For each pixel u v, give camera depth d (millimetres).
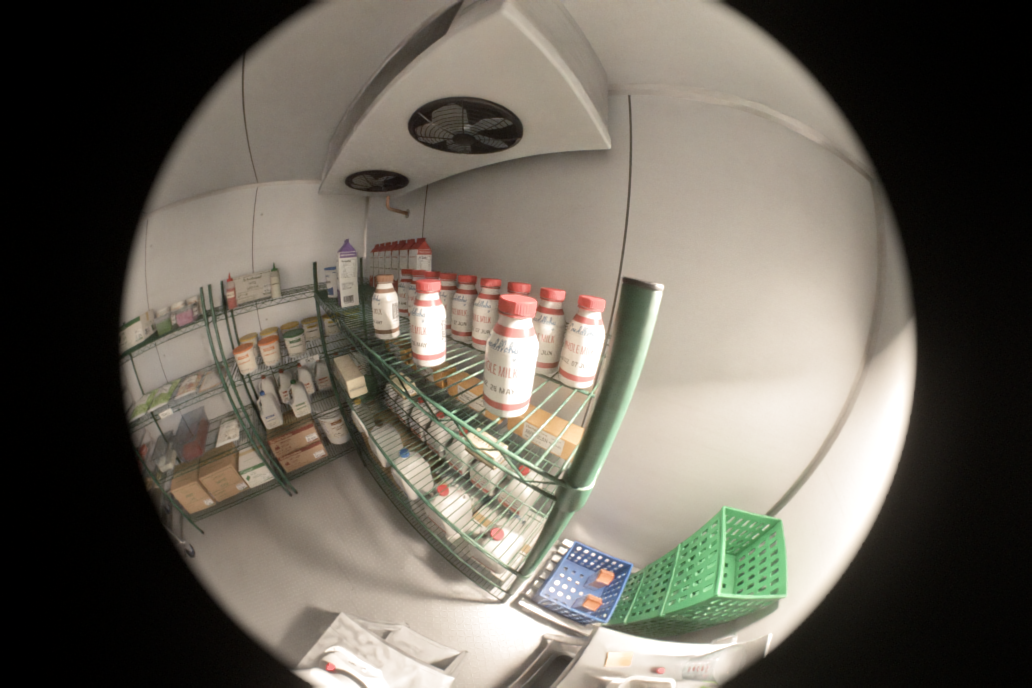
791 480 283
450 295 465
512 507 802
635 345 119
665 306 534
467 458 927
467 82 215
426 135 390
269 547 400
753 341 391
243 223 592
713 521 392
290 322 1120
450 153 539
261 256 821
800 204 183
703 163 341
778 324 331
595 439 146
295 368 1274
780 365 340
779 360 341
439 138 394
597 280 631
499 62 165
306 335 1186
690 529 563
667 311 533
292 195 852
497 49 134
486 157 580
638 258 544
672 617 210
